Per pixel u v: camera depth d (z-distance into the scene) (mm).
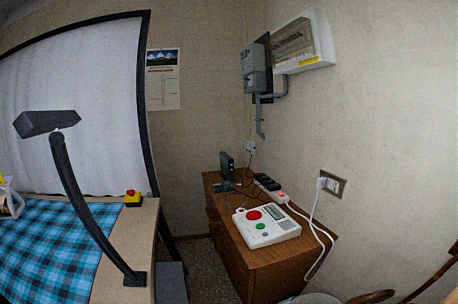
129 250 380
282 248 441
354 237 397
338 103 460
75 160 645
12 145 470
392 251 258
